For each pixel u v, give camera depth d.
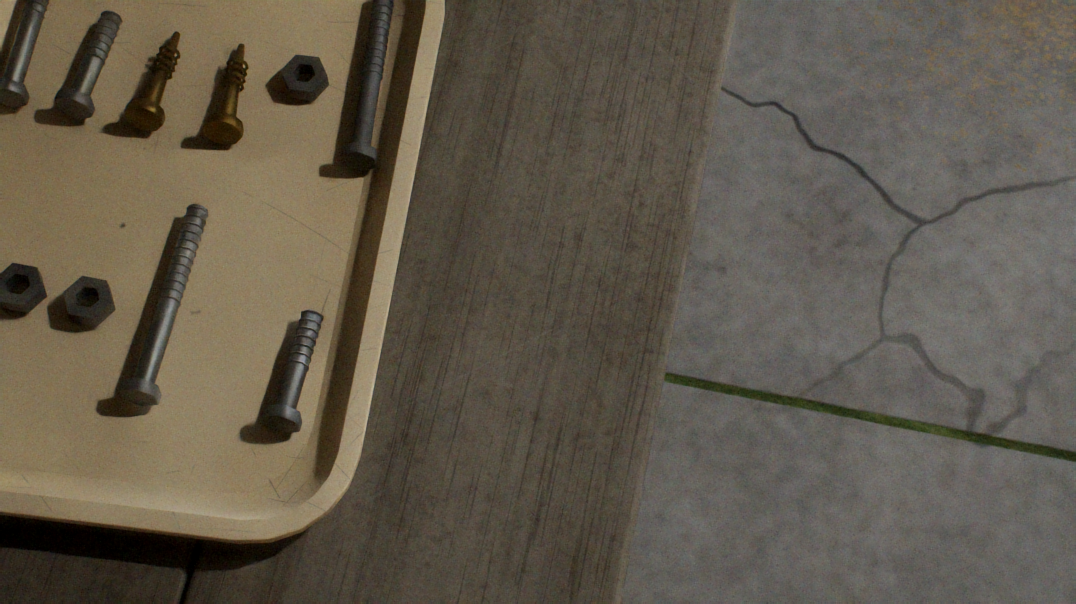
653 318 0.700
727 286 1.703
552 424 0.681
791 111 1.785
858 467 1.627
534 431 0.680
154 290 0.702
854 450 1.634
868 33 1.824
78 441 0.676
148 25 0.754
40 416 0.680
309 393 0.684
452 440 0.678
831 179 1.752
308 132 0.733
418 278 0.707
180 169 0.725
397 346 0.695
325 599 0.652
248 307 0.699
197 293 0.702
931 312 1.692
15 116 0.735
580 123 0.737
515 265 0.709
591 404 0.684
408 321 0.699
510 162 0.729
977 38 1.821
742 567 1.587
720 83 0.748
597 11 0.760
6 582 0.655
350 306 0.697
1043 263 1.714
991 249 1.720
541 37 0.755
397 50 0.748
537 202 0.721
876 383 1.662
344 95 0.740
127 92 0.741
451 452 0.676
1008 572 1.586
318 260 0.708
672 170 0.728
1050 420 1.647
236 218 0.716
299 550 0.660
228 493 0.667
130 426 0.679
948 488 1.619
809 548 1.595
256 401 0.683
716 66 0.749
